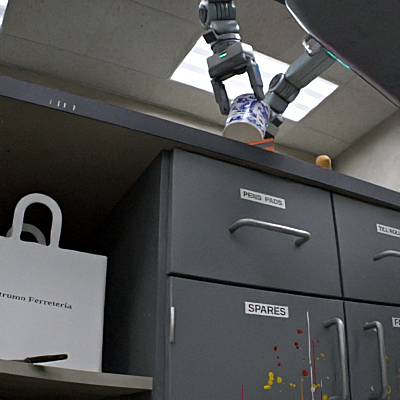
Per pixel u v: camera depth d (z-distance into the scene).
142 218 0.841
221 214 0.804
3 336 0.667
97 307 0.757
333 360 0.789
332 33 0.599
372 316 0.873
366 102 3.889
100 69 3.534
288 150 4.450
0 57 3.345
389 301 0.910
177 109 3.986
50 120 0.749
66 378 0.609
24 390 0.789
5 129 0.764
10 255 0.723
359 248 0.928
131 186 0.937
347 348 0.818
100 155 0.842
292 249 0.845
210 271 0.750
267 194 0.870
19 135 0.781
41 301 0.718
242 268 0.780
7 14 2.978
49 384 0.657
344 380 0.733
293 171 0.905
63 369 0.612
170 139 0.800
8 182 0.919
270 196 0.871
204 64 3.516
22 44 3.246
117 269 0.909
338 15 0.566
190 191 0.794
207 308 0.721
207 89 3.767
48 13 3.009
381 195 1.006
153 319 0.707
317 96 3.836
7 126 0.757
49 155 0.838
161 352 0.678
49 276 0.741
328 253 0.882
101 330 0.745
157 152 0.837
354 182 0.978
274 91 1.339
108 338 0.878
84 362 0.711
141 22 3.134
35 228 0.897
